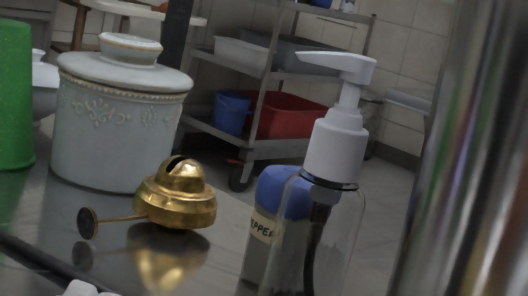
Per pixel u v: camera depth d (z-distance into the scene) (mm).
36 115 599
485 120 228
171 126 513
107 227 434
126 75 475
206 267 410
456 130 241
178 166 443
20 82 489
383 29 4335
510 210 223
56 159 503
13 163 494
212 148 3642
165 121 503
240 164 3019
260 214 394
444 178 245
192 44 3194
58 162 501
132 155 493
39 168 512
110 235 423
